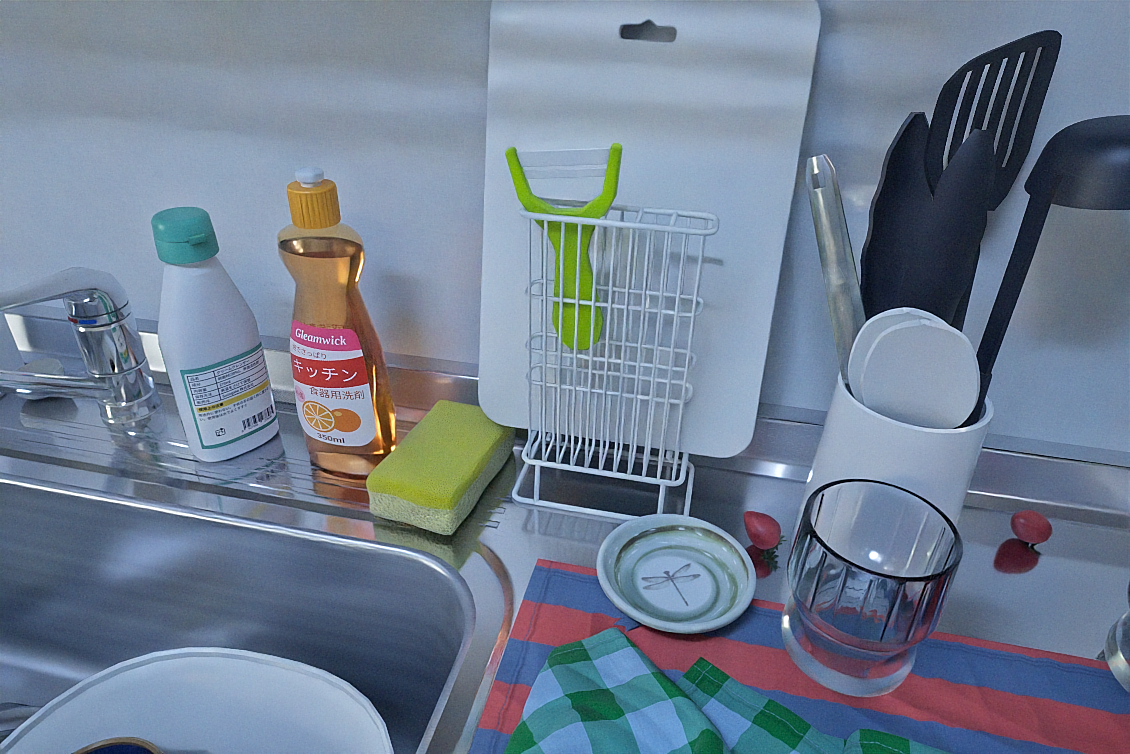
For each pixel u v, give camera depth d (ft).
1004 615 1.517
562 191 1.624
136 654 2.018
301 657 1.878
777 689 1.354
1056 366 1.694
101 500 1.786
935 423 1.363
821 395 1.860
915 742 1.217
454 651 1.655
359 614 1.761
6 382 1.659
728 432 1.715
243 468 1.864
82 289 1.791
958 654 1.429
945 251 1.253
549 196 1.633
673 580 1.534
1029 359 1.700
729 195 1.554
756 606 1.519
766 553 1.652
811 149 1.577
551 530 1.700
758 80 1.475
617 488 1.832
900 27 1.432
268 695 1.726
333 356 1.674
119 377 1.948
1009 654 1.431
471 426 1.846
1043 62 1.377
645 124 1.545
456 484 1.660
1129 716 1.323
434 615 1.685
